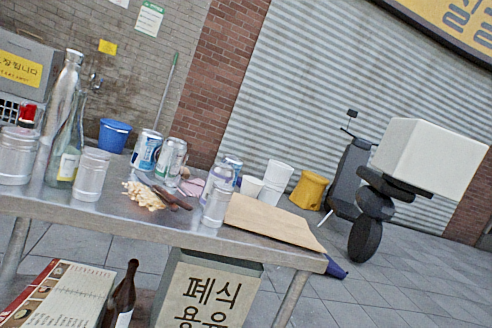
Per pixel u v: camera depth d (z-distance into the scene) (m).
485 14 3.753
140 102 3.147
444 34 3.688
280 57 3.373
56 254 1.323
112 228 0.589
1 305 0.859
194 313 0.813
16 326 0.718
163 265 1.542
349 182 3.429
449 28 3.681
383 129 4.033
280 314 0.807
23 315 0.743
